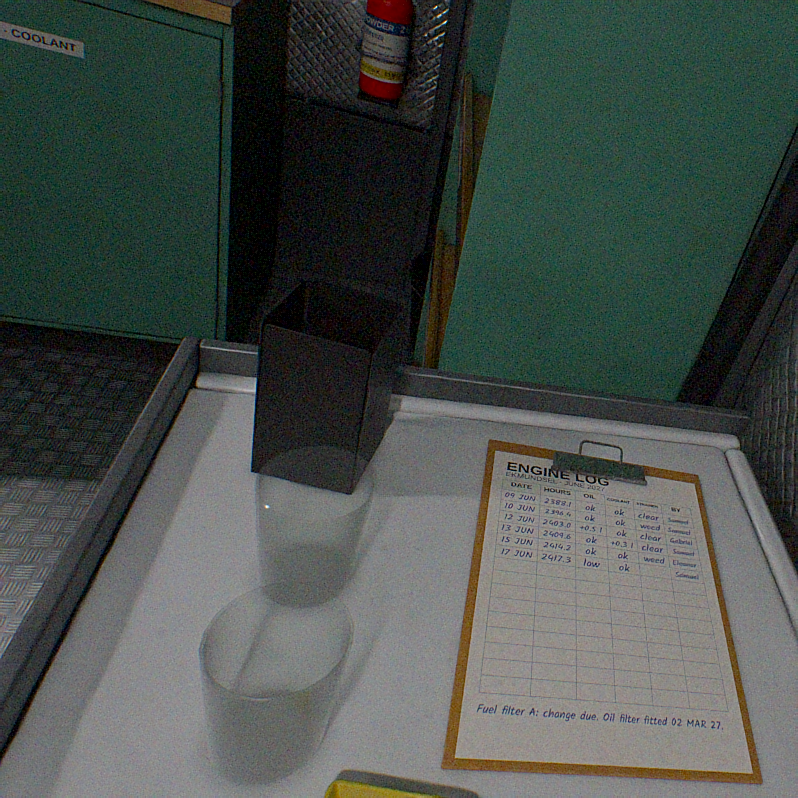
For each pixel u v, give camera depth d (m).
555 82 0.777
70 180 1.536
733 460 0.849
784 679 0.615
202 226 1.642
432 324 1.374
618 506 0.714
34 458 1.515
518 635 0.563
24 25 1.376
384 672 0.510
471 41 1.492
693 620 0.629
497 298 0.906
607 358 0.994
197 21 1.427
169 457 0.599
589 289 0.927
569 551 0.647
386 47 1.895
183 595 0.510
